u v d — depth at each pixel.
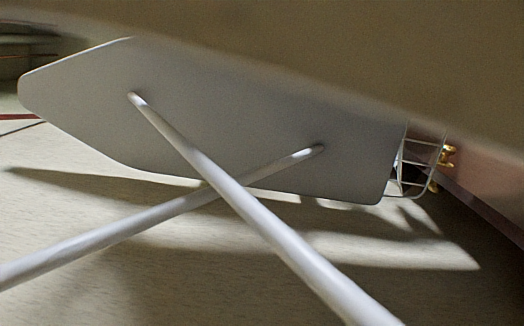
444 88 0.054
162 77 0.695
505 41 0.079
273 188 0.801
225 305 0.447
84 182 0.735
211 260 0.542
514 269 0.653
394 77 0.053
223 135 0.747
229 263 0.543
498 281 0.599
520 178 0.793
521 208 0.587
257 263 0.556
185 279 0.485
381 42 0.051
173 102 0.717
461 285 0.574
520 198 0.643
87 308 0.389
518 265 0.673
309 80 0.054
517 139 0.058
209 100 0.714
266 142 0.753
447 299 0.528
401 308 0.493
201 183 0.851
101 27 0.050
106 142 0.755
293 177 0.788
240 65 0.053
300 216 0.761
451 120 0.056
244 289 0.486
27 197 0.616
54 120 0.732
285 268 0.556
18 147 0.863
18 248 0.463
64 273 0.439
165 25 0.050
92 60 0.678
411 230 0.784
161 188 0.781
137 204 0.683
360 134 0.744
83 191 0.692
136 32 0.051
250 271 0.532
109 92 0.707
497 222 0.564
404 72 0.053
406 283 0.562
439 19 0.050
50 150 0.887
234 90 0.705
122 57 0.677
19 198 0.605
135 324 0.383
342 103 0.715
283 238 0.216
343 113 0.724
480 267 0.648
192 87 0.703
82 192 0.687
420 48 0.051
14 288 0.384
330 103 0.716
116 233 0.281
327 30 0.051
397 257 0.648
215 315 0.425
